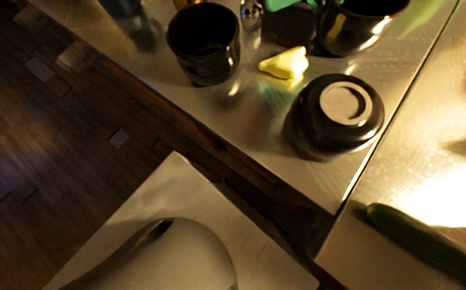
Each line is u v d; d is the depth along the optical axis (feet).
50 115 4.378
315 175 0.892
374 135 0.672
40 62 5.007
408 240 0.698
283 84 1.075
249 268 0.969
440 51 1.057
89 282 0.513
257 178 2.933
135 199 1.140
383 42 1.111
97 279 0.525
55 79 4.740
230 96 1.079
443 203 0.807
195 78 0.988
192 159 3.715
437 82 0.996
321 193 0.863
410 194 0.830
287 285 0.931
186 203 1.105
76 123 4.240
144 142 3.933
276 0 0.876
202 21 1.024
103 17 1.406
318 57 1.116
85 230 3.440
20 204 3.717
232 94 1.083
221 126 1.021
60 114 4.363
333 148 0.699
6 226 3.593
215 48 1.151
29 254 3.385
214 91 1.100
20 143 4.193
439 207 0.803
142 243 0.822
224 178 3.337
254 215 2.606
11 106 4.572
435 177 0.844
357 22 0.844
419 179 0.847
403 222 0.690
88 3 1.478
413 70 1.032
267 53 1.159
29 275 3.268
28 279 3.248
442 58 1.041
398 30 1.130
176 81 1.149
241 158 2.813
